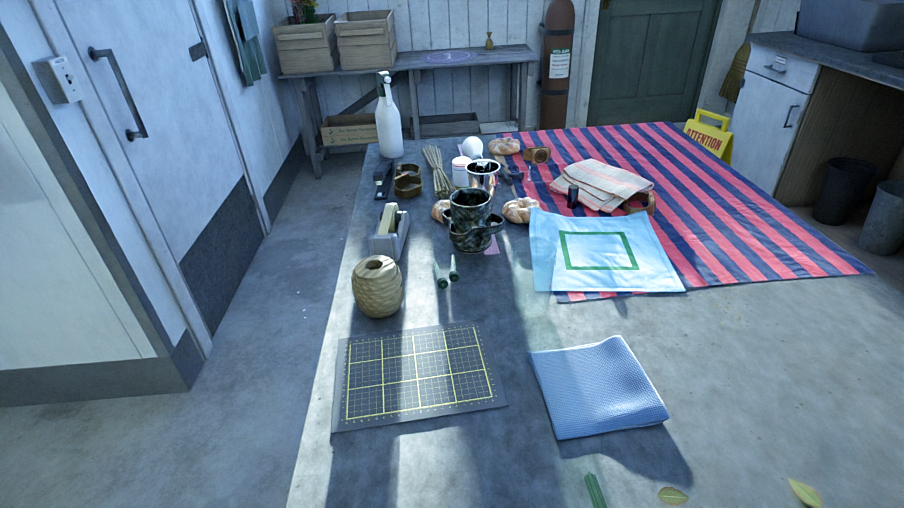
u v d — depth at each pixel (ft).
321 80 11.543
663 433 1.947
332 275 7.991
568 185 3.688
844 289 2.631
